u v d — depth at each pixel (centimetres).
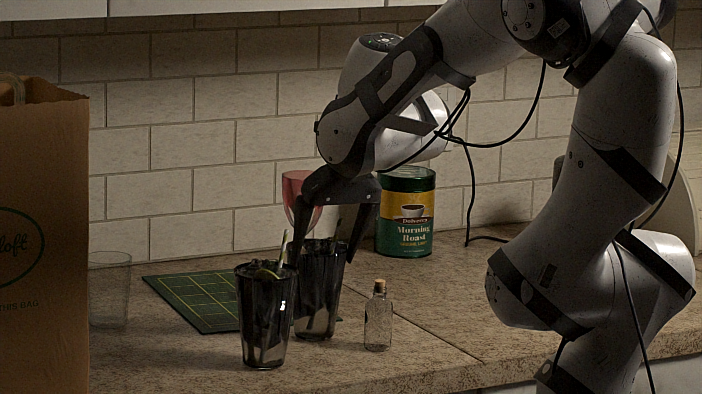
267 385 232.0
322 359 243.1
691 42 331.5
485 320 263.1
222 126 287.2
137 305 264.1
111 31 273.9
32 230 210.6
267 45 287.8
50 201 211.1
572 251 193.7
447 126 223.6
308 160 296.6
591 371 200.5
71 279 215.2
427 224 295.1
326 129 218.4
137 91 278.4
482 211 316.7
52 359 215.8
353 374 237.5
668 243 201.8
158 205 284.8
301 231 241.2
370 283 279.9
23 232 210.0
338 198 238.6
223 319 258.0
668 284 199.7
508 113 314.6
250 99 288.6
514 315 195.9
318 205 238.2
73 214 213.1
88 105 211.4
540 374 204.5
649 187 191.8
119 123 278.1
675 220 306.0
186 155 285.2
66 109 209.5
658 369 261.8
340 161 218.0
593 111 189.2
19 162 207.7
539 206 322.8
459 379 243.1
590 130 189.9
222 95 285.9
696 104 335.6
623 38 188.4
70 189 212.3
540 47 188.3
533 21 186.7
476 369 244.1
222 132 287.4
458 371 242.7
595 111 188.9
